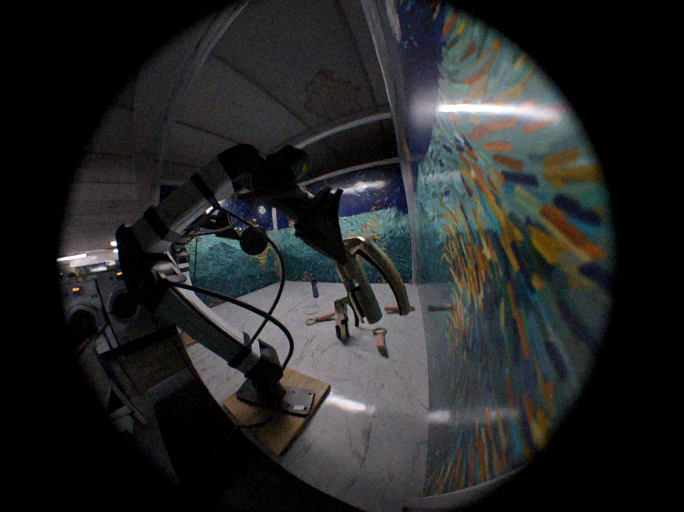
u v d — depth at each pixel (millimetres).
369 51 315
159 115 260
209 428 447
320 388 280
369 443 143
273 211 1422
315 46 281
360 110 822
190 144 678
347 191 1099
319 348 464
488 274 93
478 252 112
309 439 157
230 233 430
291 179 244
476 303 113
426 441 119
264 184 208
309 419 204
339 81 535
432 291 375
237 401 211
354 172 1046
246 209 1146
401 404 216
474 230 117
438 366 210
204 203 168
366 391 272
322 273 1320
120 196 585
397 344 431
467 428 55
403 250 1003
